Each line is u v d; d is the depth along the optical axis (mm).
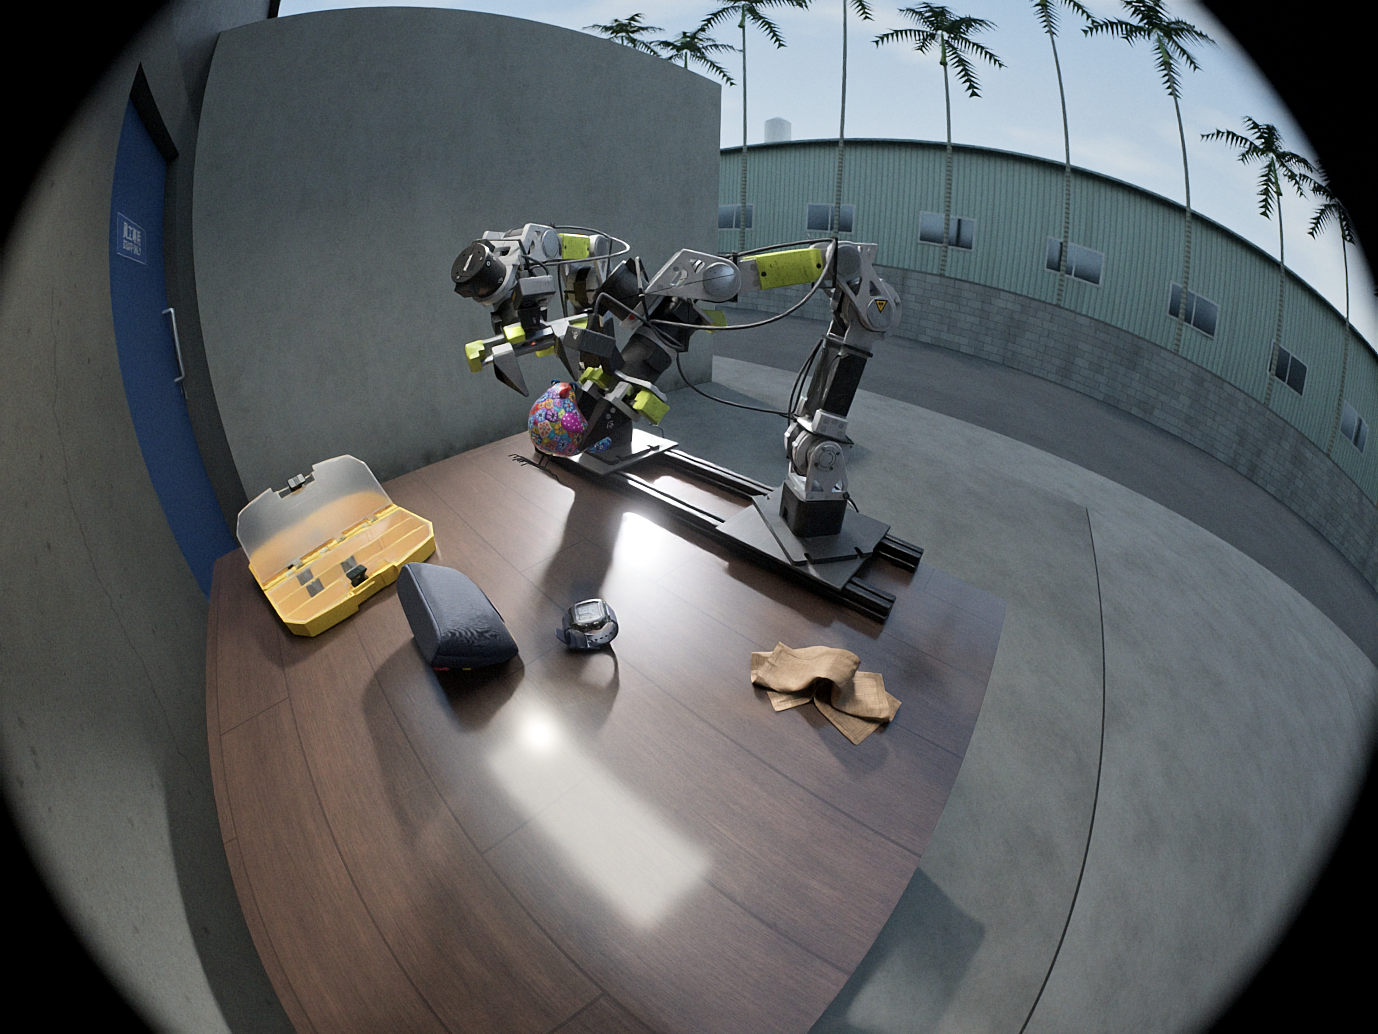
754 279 440
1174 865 451
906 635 509
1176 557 1844
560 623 524
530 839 298
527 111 1983
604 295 430
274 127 970
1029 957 470
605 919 245
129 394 531
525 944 219
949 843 810
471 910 235
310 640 452
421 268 2070
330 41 846
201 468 1162
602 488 826
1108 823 697
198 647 628
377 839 267
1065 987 345
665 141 2820
